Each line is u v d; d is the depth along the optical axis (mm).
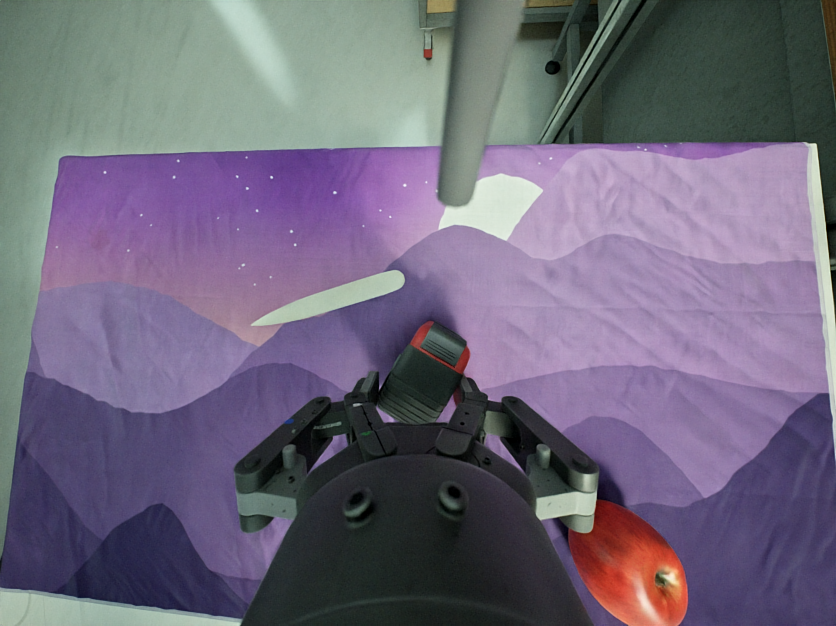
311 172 262
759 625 200
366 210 255
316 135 1104
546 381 228
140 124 1181
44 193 1192
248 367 251
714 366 219
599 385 225
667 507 212
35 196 1195
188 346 257
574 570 214
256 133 1128
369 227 253
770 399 213
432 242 247
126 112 1193
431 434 113
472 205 247
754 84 361
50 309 272
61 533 252
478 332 237
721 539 207
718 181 231
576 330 230
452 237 246
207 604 235
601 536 175
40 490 257
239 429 247
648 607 151
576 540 187
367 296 242
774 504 206
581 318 230
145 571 242
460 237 245
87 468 255
